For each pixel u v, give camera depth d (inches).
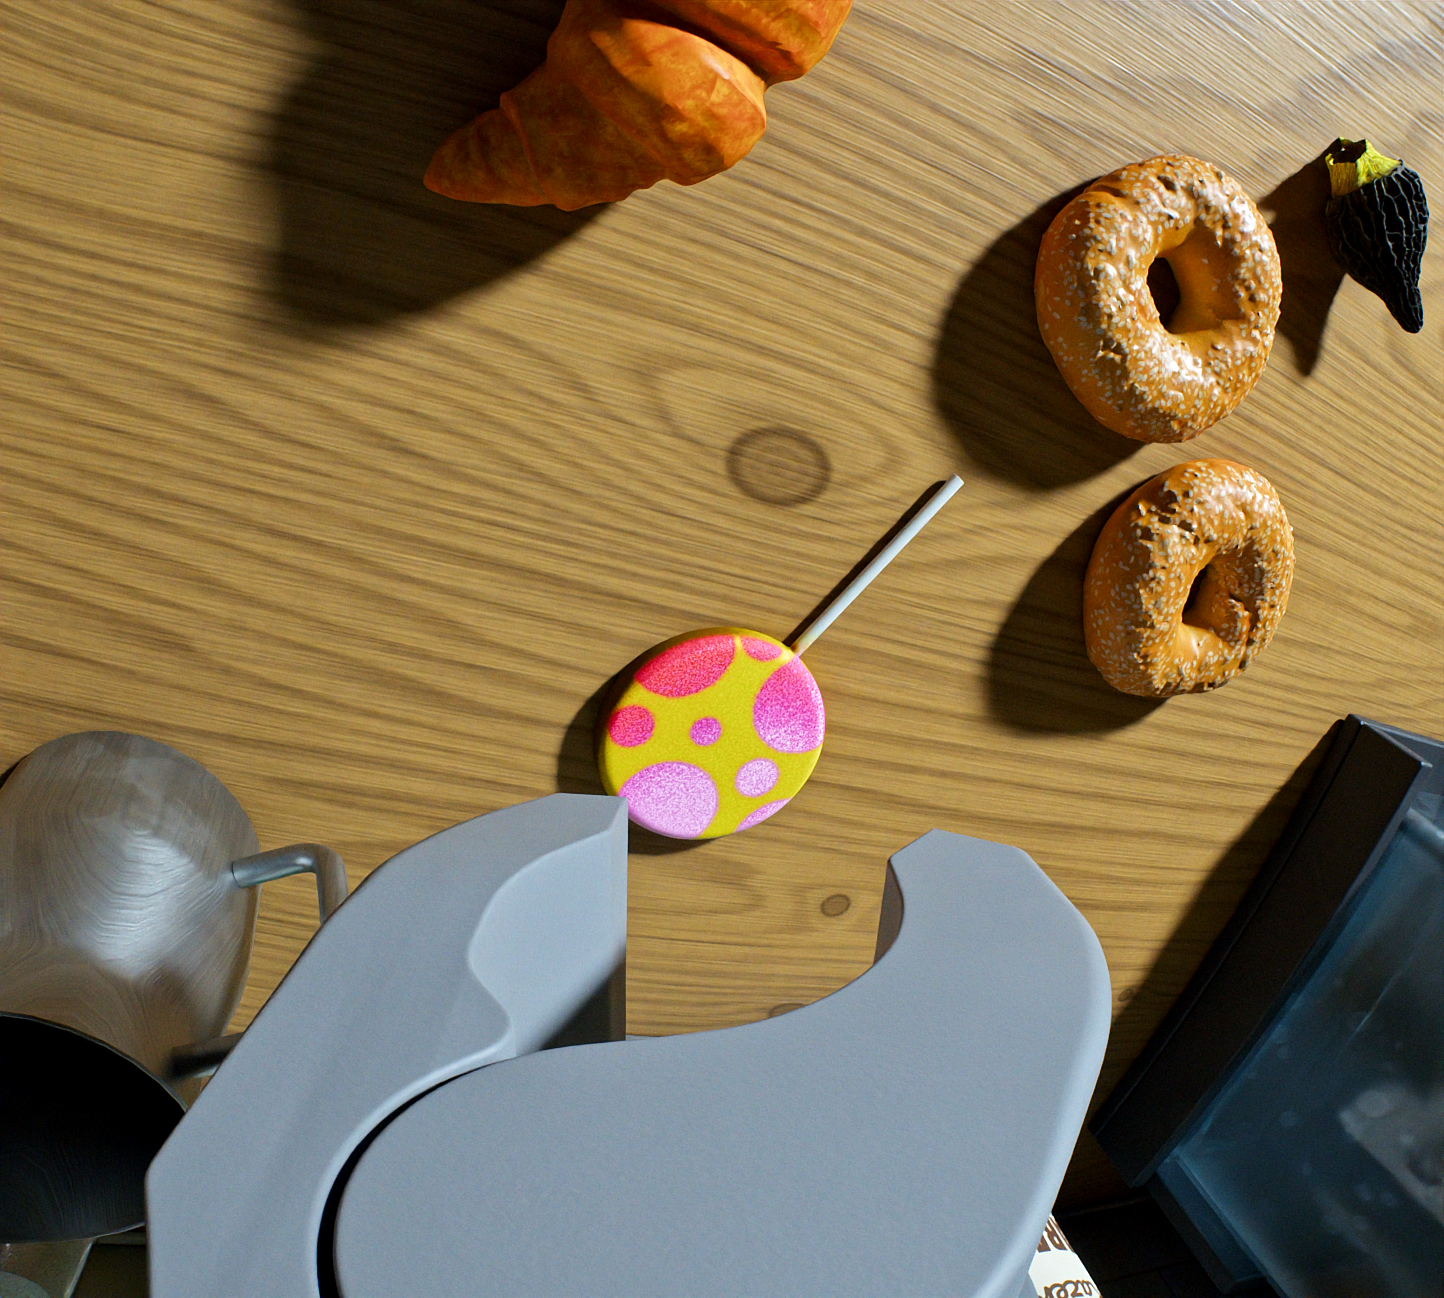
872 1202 2.47
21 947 6.84
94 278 7.84
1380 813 13.87
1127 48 9.33
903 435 10.72
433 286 8.82
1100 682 13.01
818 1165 2.62
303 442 9.11
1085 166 9.85
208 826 9.40
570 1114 2.81
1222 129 10.01
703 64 6.88
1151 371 9.95
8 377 7.96
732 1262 2.25
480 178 7.71
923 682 12.19
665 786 11.44
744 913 13.05
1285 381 11.78
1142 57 9.41
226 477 9.03
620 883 5.97
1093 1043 3.20
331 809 10.84
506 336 9.21
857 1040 3.23
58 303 7.83
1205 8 9.31
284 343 8.66
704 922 12.94
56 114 7.15
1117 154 9.86
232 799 10.21
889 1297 2.12
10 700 9.25
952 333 10.35
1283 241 10.86
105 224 7.67
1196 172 9.36
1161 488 11.28
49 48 6.94
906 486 10.99
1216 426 11.77
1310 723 14.84
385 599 10.00
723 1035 3.25
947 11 8.75
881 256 9.78
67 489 8.58
